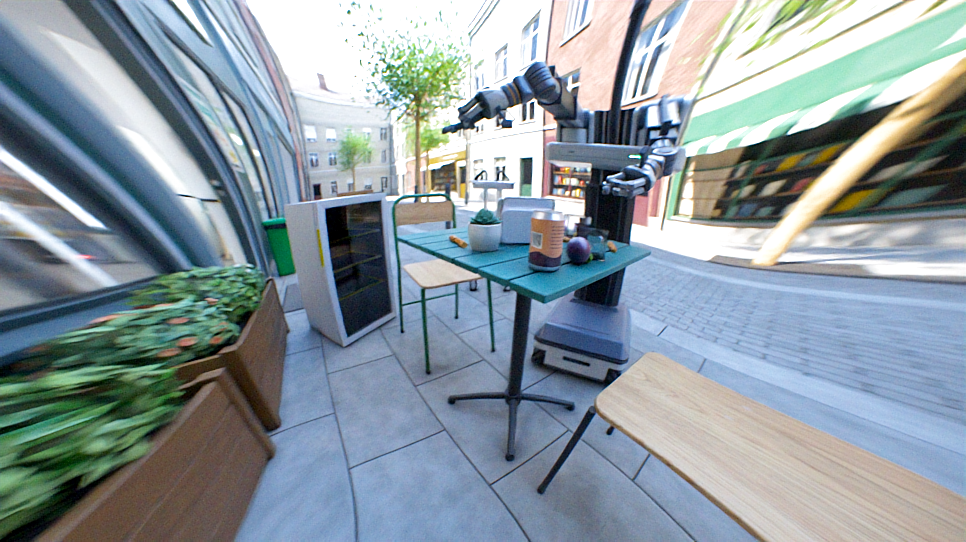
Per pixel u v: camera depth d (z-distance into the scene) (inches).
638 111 32.40
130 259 117.80
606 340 42.67
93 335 23.91
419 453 32.33
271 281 52.47
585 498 25.74
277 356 43.15
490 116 20.61
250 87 144.15
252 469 25.39
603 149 35.37
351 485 26.73
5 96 37.26
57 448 15.50
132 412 17.62
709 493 12.89
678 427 16.40
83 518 15.05
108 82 67.31
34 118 38.01
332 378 45.50
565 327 46.67
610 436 33.95
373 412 38.89
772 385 43.12
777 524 12.36
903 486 15.16
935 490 15.34
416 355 54.81
